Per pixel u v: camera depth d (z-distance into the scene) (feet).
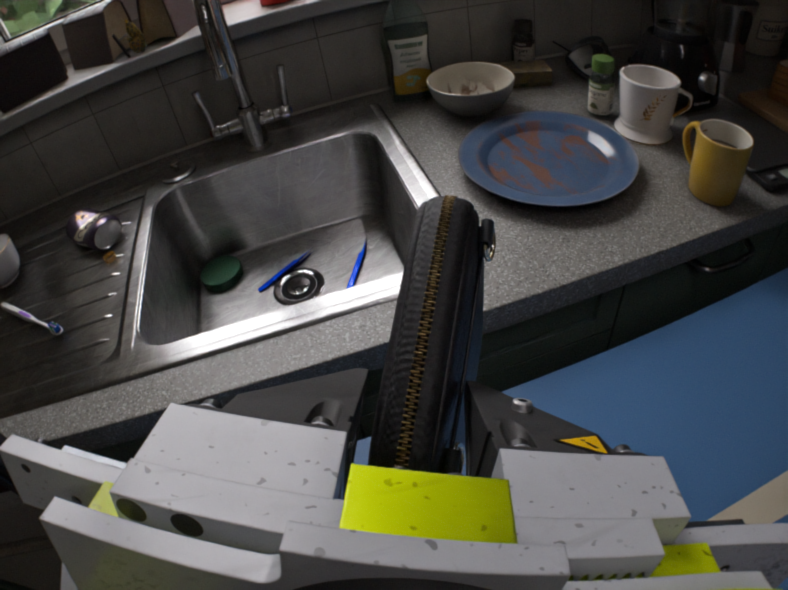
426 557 0.223
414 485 0.267
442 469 0.543
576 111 2.636
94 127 2.729
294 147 2.760
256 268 2.948
